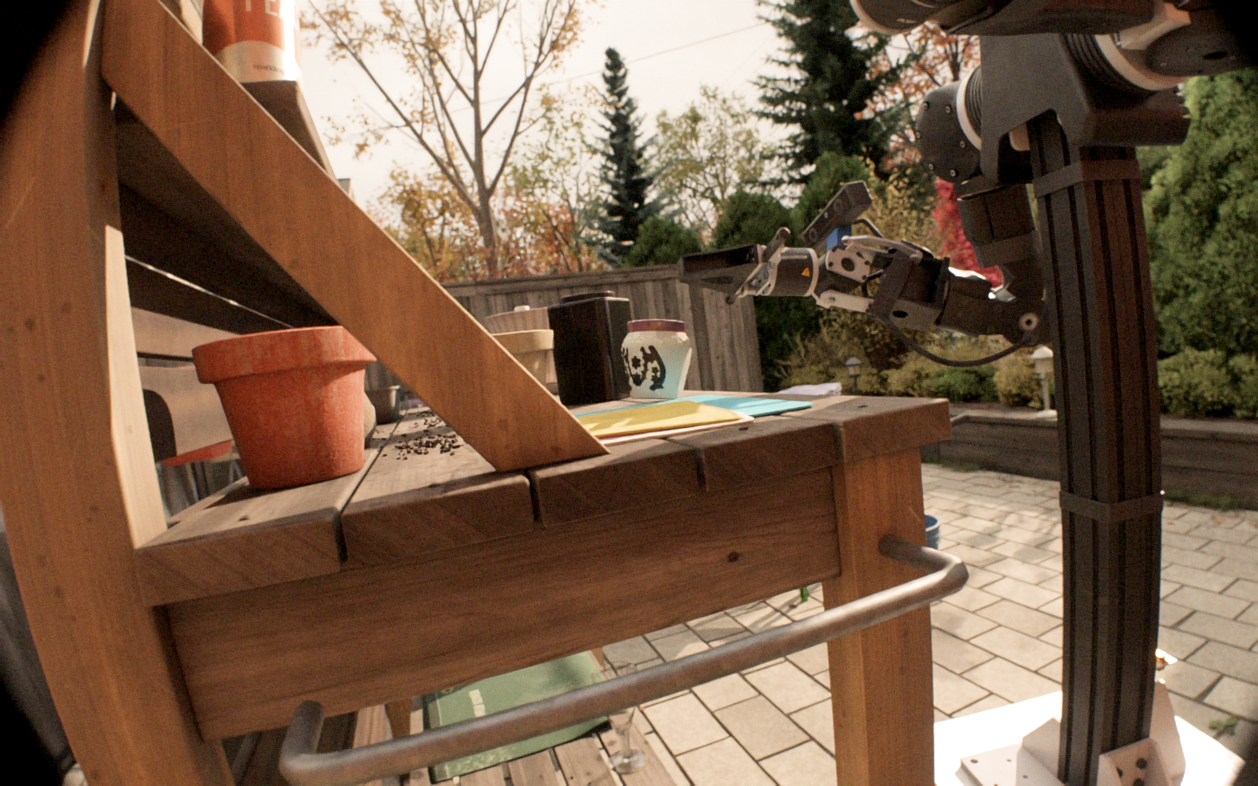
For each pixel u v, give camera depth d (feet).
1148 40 1.116
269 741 1.678
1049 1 0.983
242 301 2.304
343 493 1.188
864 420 1.328
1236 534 6.691
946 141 2.037
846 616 1.061
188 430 1.528
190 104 0.962
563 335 2.829
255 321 2.384
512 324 3.847
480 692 4.301
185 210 1.528
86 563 0.878
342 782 0.779
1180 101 1.362
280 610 1.030
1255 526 6.750
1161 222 13.580
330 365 1.345
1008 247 2.074
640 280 19.004
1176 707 4.023
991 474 11.494
